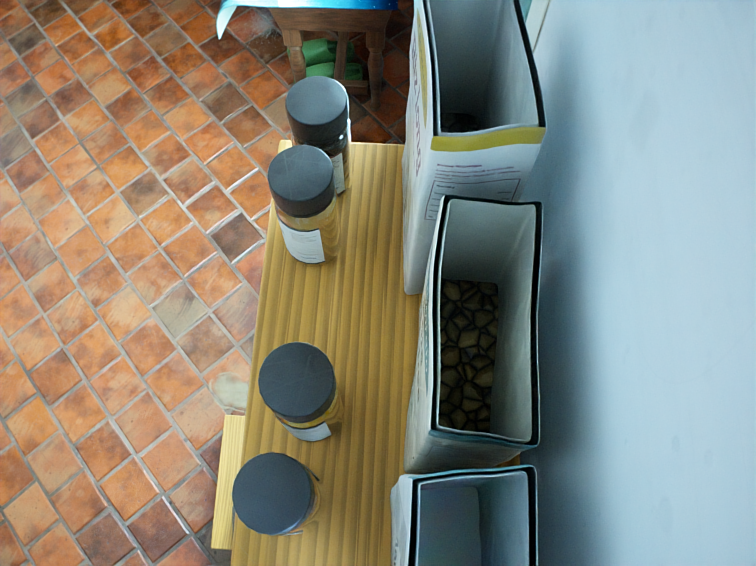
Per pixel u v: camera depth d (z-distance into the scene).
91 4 2.672
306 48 2.471
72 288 2.132
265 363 0.339
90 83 2.495
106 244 2.205
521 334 0.299
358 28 1.962
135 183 2.299
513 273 0.350
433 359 0.292
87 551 1.796
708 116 0.184
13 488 1.861
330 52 2.475
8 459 1.896
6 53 2.564
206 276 2.156
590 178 0.303
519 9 0.327
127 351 2.047
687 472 0.188
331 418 0.384
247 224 2.236
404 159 0.487
